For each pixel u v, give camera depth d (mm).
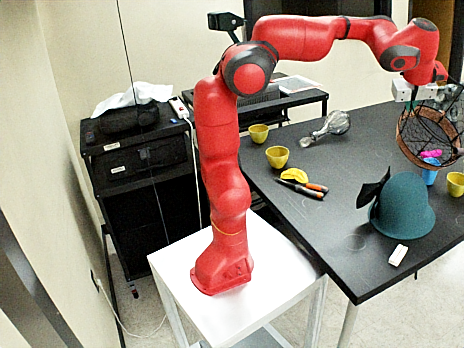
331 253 1027
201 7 2106
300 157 1556
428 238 1021
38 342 772
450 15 3186
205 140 854
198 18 2134
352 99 2937
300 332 1735
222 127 830
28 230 838
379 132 1713
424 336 1574
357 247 1034
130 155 1710
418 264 938
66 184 1598
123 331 1819
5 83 911
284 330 1759
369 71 2871
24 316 719
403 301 1803
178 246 1244
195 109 832
